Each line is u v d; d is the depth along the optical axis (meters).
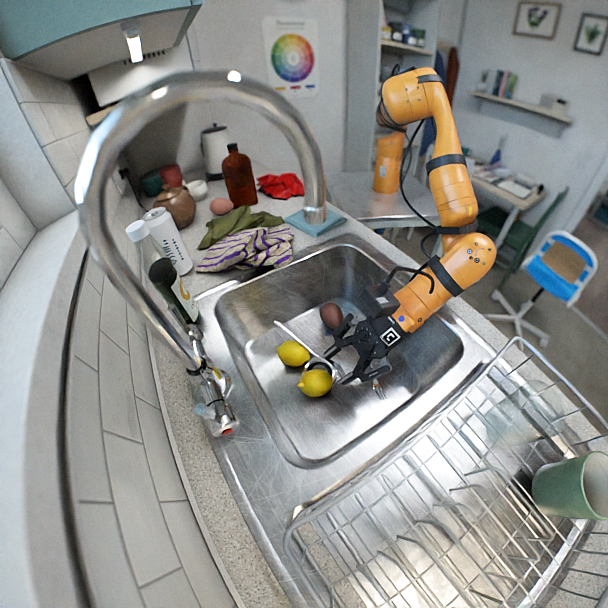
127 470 0.186
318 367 0.580
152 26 0.241
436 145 0.331
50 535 0.065
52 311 0.159
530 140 1.219
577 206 1.141
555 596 0.123
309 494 0.264
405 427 0.312
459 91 1.454
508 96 1.117
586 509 0.129
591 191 1.002
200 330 0.375
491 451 0.260
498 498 0.232
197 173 1.079
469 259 0.322
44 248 0.231
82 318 0.235
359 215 0.736
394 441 0.301
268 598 0.181
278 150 1.301
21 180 0.223
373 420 0.492
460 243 0.328
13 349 0.124
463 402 0.330
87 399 0.185
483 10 0.871
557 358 1.221
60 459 0.122
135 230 0.278
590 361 1.159
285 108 0.148
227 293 0.507
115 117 0.098
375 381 0.546
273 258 0.528
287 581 0.193
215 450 0.302
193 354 0.284
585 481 0.175
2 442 0.079
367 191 0.856
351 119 1.305
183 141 0.998
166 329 0.231
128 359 0.316
